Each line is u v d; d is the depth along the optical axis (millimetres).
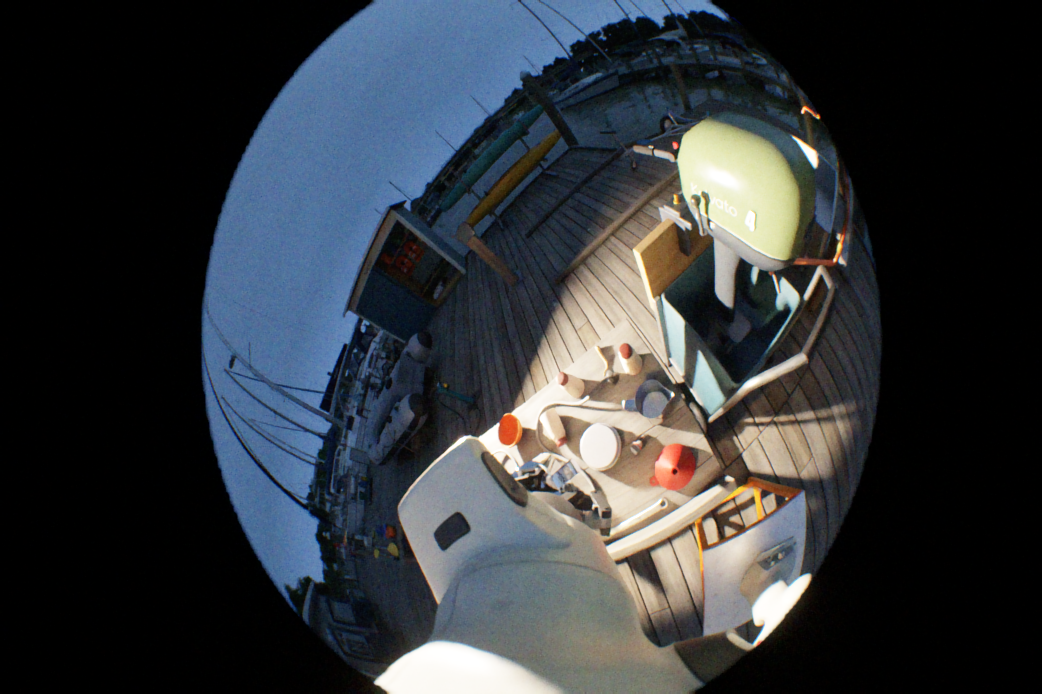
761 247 220
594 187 2572
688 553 647
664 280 682
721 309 619
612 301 1686
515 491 84
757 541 201
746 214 213
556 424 631
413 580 1777
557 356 1840
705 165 239
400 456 2759
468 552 61
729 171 194
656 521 373
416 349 2816
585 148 3417
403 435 2209
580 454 586
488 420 2084
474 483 76
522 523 66
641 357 584
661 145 2160
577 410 654
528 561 52
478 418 2197
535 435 704
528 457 695
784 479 432
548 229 2839
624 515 430
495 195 3540
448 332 3706
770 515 214
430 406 3113
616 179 2334
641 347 596
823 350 412
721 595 179
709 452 364
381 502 3468
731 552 246
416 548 63
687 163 283
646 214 1784
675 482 365
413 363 2822
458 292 4213
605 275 1840
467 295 3776
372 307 3965
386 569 2384
